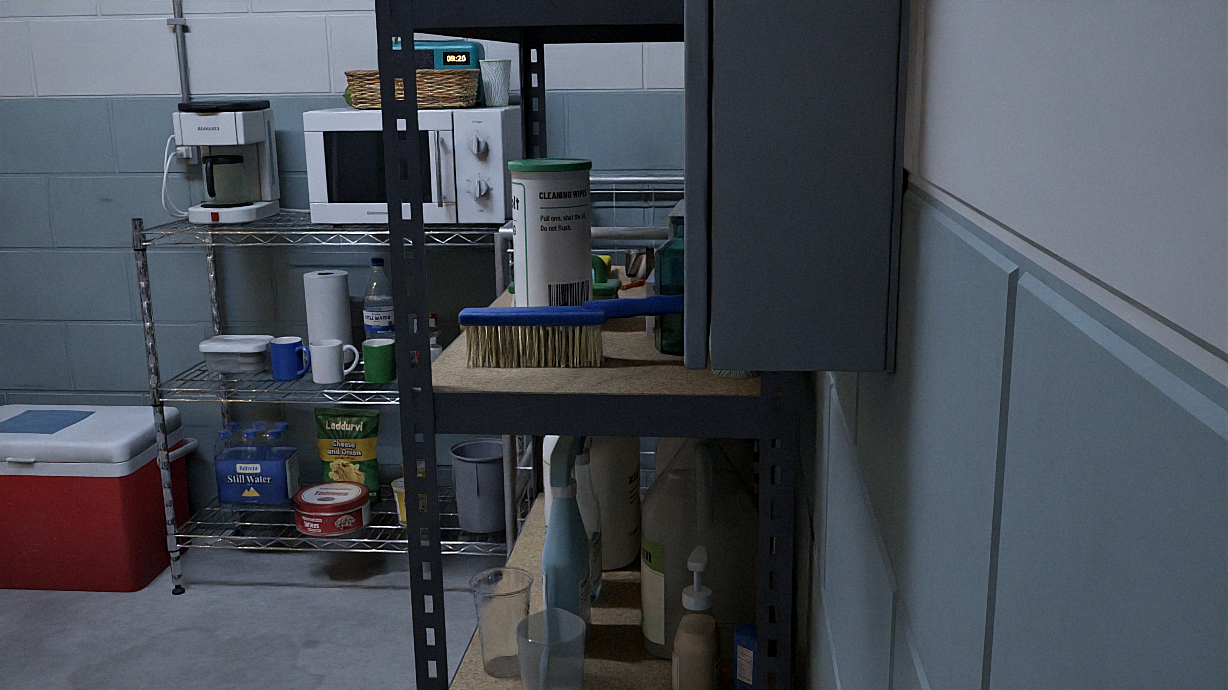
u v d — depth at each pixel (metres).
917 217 0.536
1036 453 0.321
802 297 0.597
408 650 2.630
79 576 2.941
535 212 1.409
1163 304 0.230
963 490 0.424
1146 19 0.241
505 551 3.163
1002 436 0.369
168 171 3.099
